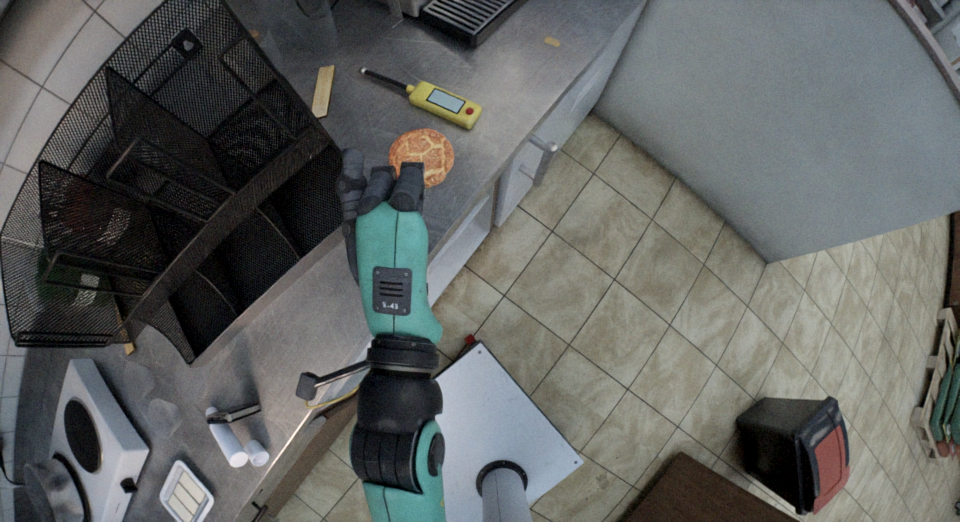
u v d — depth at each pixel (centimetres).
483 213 117.3
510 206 119.2
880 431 120.5
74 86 33.7
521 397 106.3
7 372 36.8
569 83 55.5
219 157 40.4
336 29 58.6
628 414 132.7
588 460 130.6
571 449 103.5
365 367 34.1
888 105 45.1
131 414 49.3
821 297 135.6
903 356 126.2
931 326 126.6
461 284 141.7
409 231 31.6
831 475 77.5
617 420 132.6
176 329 49.0
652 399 133.2
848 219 82.2
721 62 82.3
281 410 49.4
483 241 143.8
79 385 42.8
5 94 20.7
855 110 55.7
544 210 144.9
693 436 129.9
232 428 49.0
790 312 135.4
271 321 51.3
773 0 53.4
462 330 139.3
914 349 125.9
